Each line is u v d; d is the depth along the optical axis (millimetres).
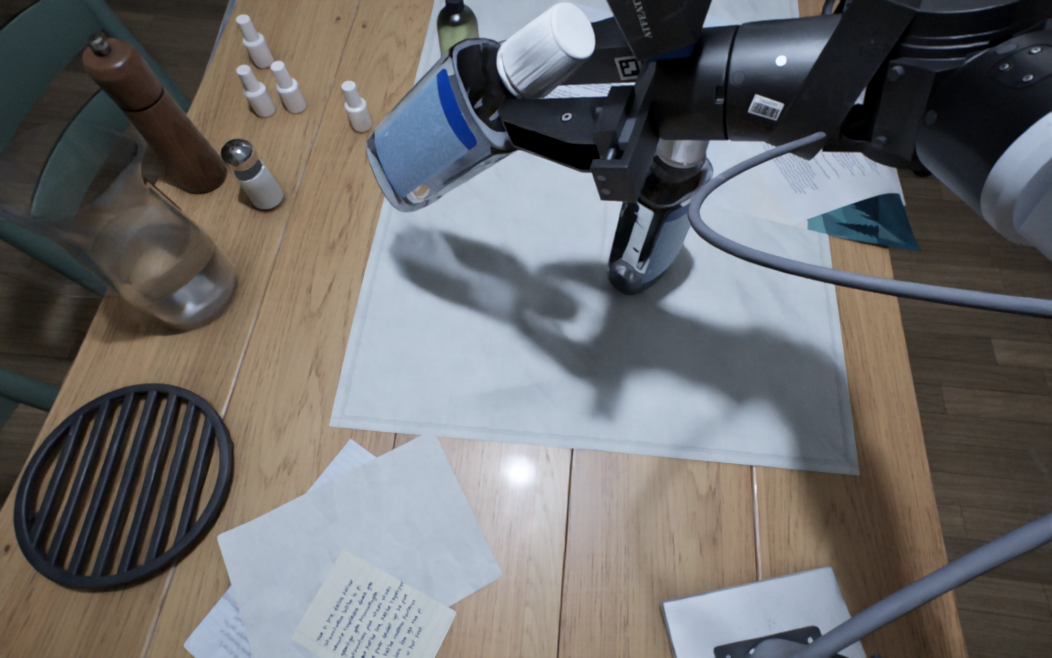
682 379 568
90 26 836
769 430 548
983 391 1357
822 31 261
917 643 477
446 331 587
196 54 1785
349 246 628
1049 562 1207
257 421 548
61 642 473
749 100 278
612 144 297
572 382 566
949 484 1269
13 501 517
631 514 516
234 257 622
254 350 578
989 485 1269
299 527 508
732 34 281
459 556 500
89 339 581
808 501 522
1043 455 1297
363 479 526
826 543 508
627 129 296
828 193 660
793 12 785
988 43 227
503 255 624
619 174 286
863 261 626
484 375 568
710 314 597
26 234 765
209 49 1795
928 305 1449
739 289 610
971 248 1518
